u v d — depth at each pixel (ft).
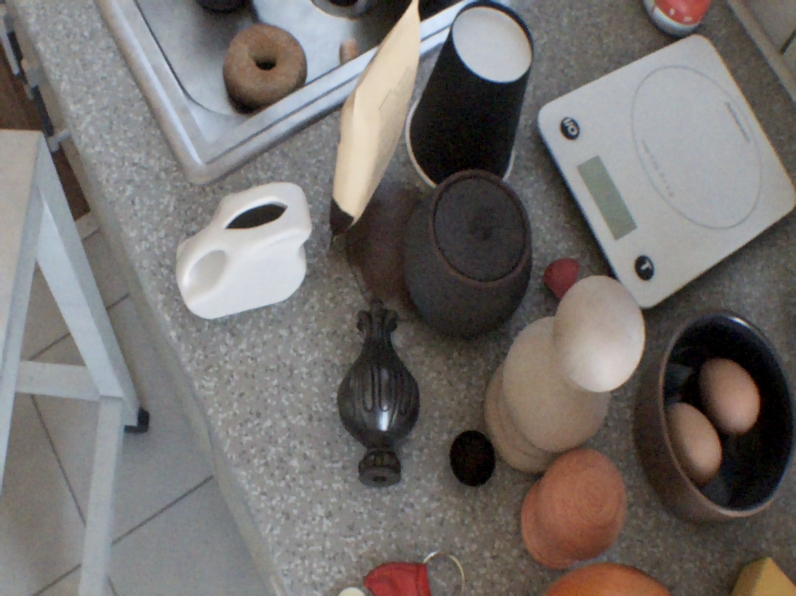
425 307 1.899
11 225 2.477
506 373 1.763
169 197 2.098
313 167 2.118
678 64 2.144
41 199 2.642
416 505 1.902
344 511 1.899
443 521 1.892
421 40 2.211
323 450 1.935
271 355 1.993
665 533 1.877
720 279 2.046
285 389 1.972
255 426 1.950
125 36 2.212
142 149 2.134
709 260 1.987
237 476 1.932
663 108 2.103
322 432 1.946
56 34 2.232
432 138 2.000
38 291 5.237
